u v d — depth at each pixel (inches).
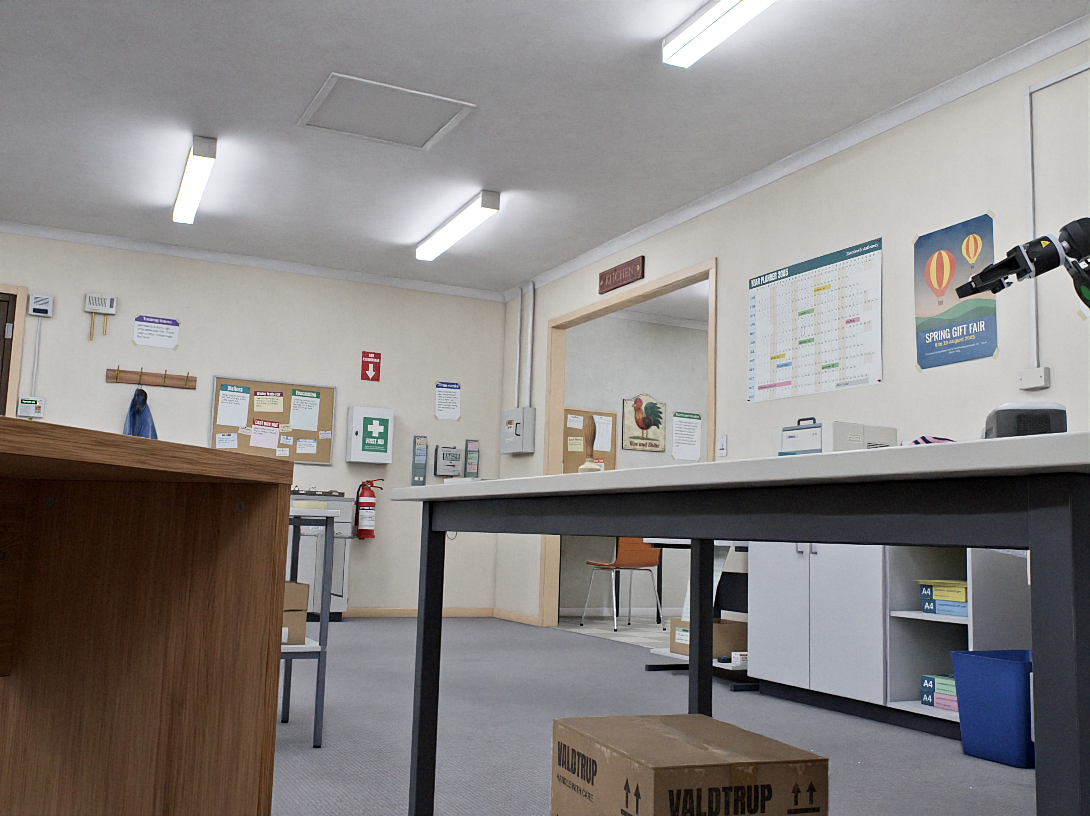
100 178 237.94
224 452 53.61
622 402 355.69
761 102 185.19
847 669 157.45
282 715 137.73
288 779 106.81
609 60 170.84
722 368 228.77
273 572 58.35
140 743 59.27
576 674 195.80
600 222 258.74
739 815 65.58
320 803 97.89
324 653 123.90
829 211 201.57
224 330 298.99
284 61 175.12
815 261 203.58
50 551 62.64
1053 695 31.78
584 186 232.59
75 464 45.74
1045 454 30.49
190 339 294.56
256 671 57.83
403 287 324.27
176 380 291.04
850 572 158.61
